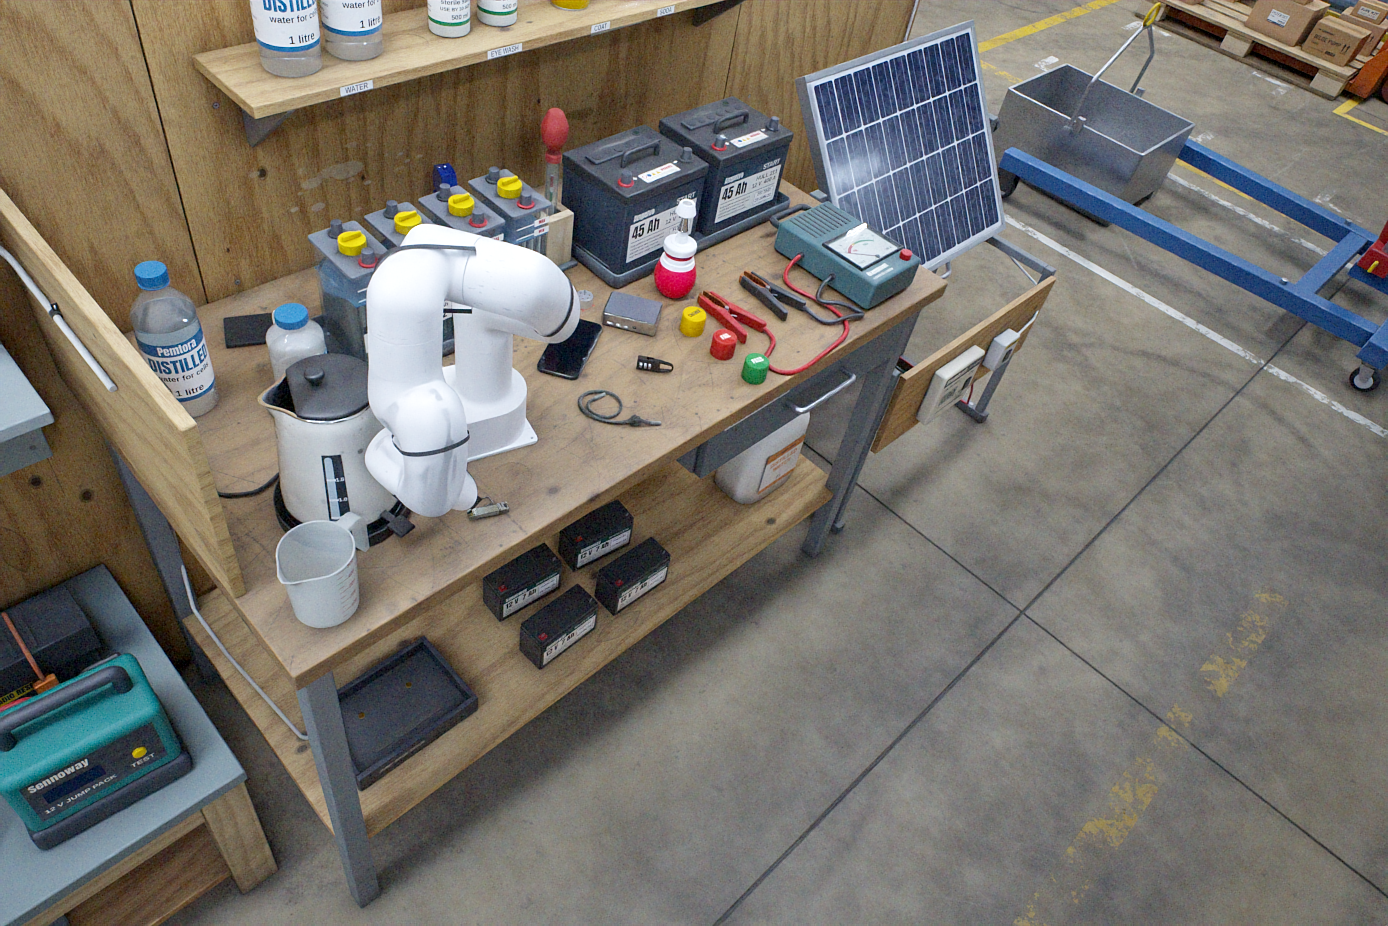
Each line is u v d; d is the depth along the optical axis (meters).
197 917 1.746
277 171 1.525
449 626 1.946
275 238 1.595
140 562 1.810
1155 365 3.320
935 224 2.416
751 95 2.276
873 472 2.770
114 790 1.417
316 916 1.773
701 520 2.230
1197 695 2.382
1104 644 2.453
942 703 2.267
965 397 3.014
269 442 1.387
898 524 2.643
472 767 2.007
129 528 1.743
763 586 2.434
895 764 2.142
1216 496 2.898
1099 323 3.452
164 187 1.411
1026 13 5.547
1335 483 3.015
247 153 1.471
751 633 2.331
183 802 1.473
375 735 1.750
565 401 1.528
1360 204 4.409
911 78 2.299
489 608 1.981
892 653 2.346
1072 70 4.223
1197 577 2.657
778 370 1.639
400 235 1.443
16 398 1.224
